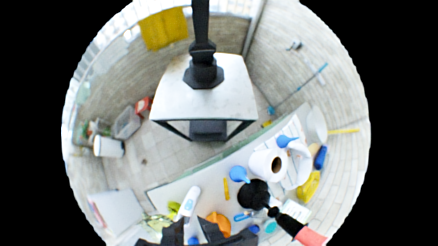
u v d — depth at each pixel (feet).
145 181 3.187
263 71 3.517
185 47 2.366
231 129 3.984
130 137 3.576
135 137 3.607
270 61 2.739
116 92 1.935
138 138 3.613
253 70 4.090
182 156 3.620
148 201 2.932
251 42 2.757
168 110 1.055
